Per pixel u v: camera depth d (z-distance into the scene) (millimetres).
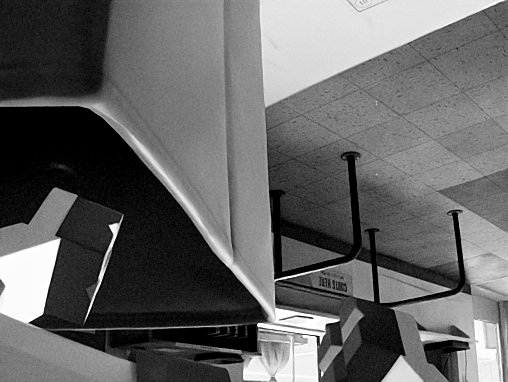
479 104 2496
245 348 2996
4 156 443
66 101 123
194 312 379
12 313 100
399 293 4644
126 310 386
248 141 317
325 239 4089
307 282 3830
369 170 3128
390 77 2309
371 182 3276
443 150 2917
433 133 2749
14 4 130
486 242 4388
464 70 2254
